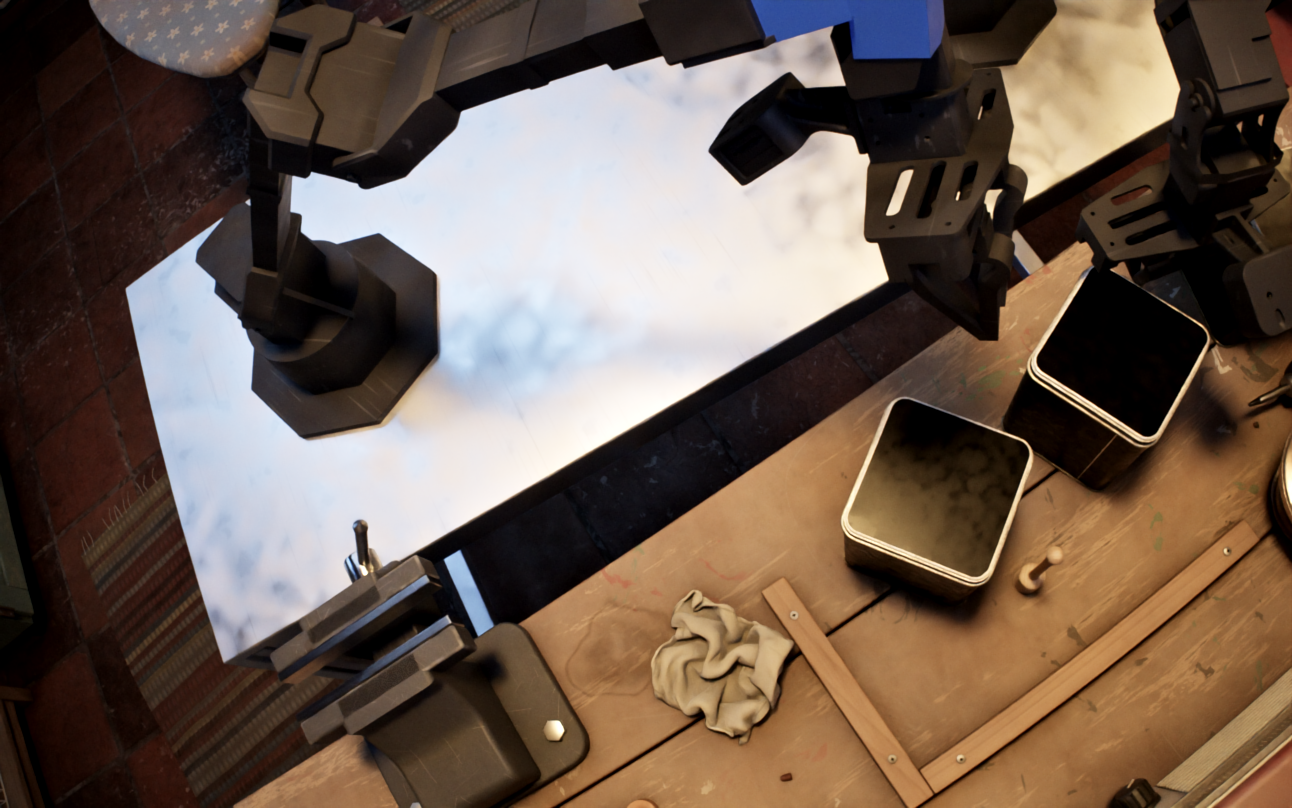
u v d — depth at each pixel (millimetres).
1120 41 771
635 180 836
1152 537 632
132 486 1948
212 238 872
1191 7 401
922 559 542
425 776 628
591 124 869
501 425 788
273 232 613
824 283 761
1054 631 630
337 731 608
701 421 1682
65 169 2392
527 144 879
